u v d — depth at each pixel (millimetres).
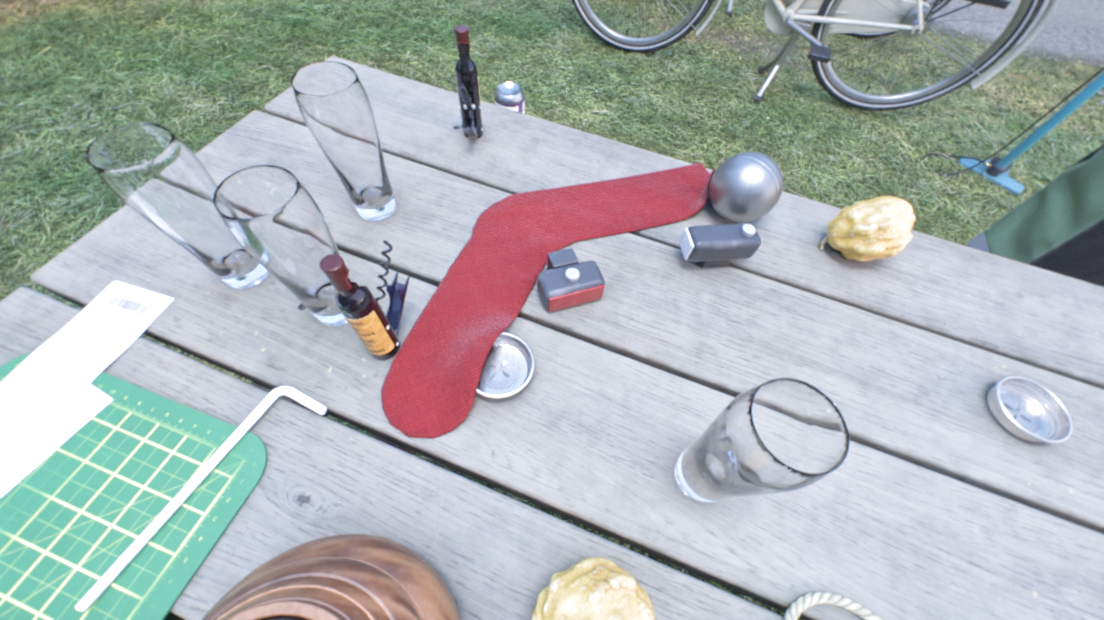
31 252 1244
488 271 409
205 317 366
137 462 301
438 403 335
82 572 265
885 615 285
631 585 244
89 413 315
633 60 2035
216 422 319
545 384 355
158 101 1642
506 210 451
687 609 279
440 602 233
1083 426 370
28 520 278
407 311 383
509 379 354
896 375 383
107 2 1960
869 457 342
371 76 571
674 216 466
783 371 378
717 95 1935
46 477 292
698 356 380
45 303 363
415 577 236
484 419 336
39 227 1292
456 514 299
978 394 379
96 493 289
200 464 303
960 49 2332
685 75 1987
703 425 346
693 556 296
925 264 459
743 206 426
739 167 420
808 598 281
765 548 301
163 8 1968
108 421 314
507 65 1928
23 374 326
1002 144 1873
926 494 329
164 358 345
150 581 265
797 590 289
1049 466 348
